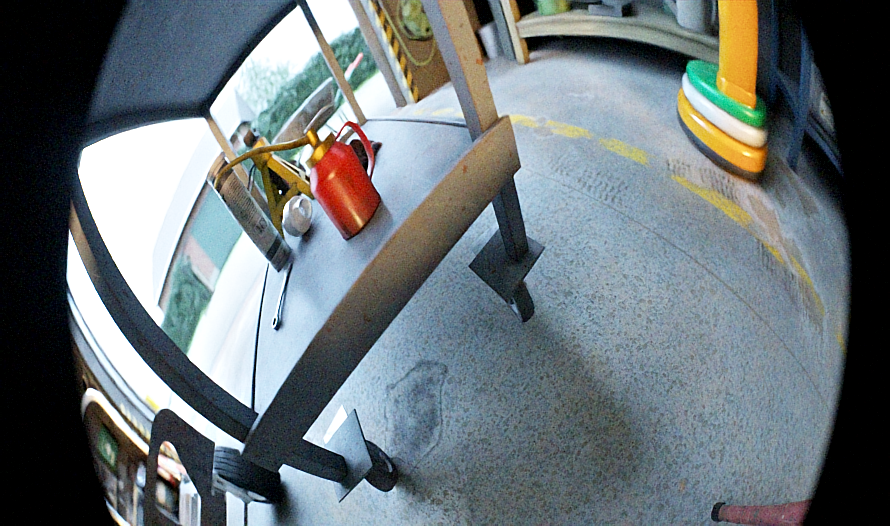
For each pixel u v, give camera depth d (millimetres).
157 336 87
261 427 179
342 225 295
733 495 105
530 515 292
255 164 450
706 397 224
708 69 335
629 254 431
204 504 178
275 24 424
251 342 1097
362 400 544
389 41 1429
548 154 712
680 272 349
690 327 294
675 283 347
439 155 315
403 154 381
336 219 289
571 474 299
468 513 331
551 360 411
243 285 2043
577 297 447
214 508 200
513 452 359
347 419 366
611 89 777
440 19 179
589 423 326
